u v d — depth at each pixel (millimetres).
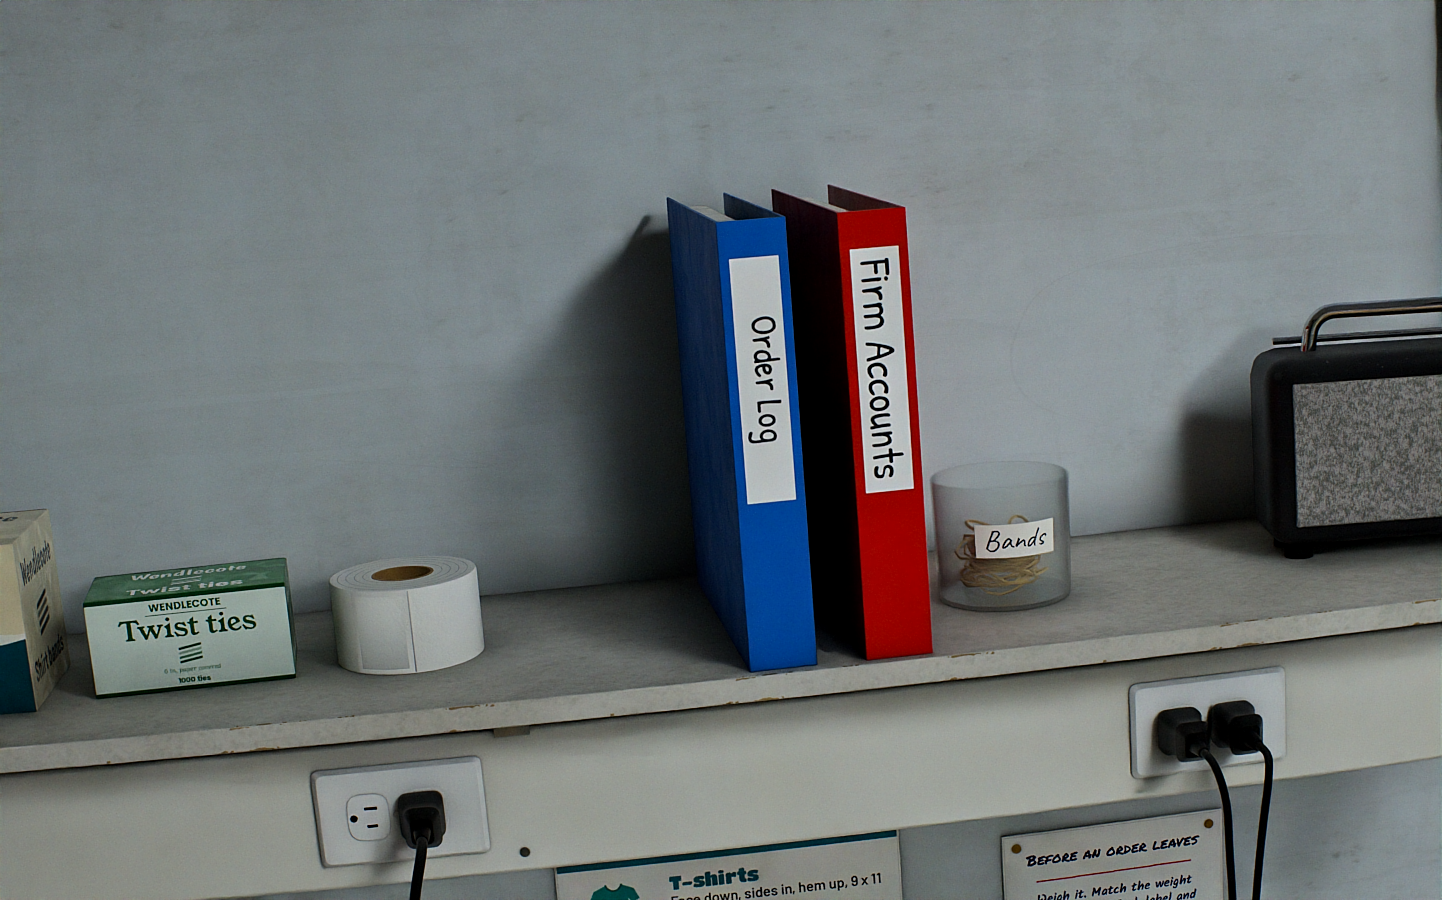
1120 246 1750
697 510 1678
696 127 1693
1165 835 1839
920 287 1736
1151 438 1781
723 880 1797
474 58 1663
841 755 1519
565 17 1666
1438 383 1610
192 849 1475
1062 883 1835
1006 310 1748
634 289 1709
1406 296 1787
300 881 1488
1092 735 1539
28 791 1454
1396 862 1877
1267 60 1738
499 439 1716
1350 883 1875
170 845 1473
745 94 1693
